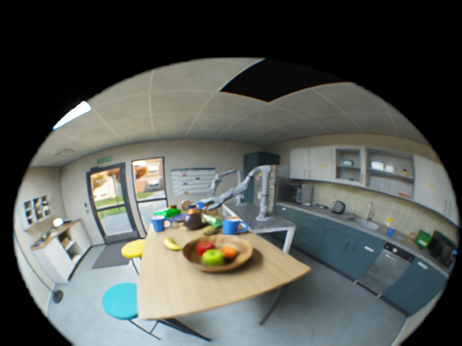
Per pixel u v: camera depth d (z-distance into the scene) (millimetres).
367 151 862
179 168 2306
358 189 1367
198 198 2813
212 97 600
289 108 773
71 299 529
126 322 663
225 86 385
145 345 454
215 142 2295
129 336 494
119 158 1612
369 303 783
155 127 1169
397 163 607
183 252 461
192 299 310
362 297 921
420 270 338
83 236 1670
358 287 1107
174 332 714
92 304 682
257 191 2552
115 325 558
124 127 819
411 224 703
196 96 539
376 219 1227
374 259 946
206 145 2263
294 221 2023
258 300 1185
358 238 1136
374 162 851
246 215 1097
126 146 1536
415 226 640
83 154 983
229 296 330
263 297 1224
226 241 592
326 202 1957
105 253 1829
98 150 1197
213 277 410
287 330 761
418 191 410
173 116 944
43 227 601
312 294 1183
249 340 687
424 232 444
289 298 1175
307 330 714
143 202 2329
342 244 1345
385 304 631
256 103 749
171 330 731
